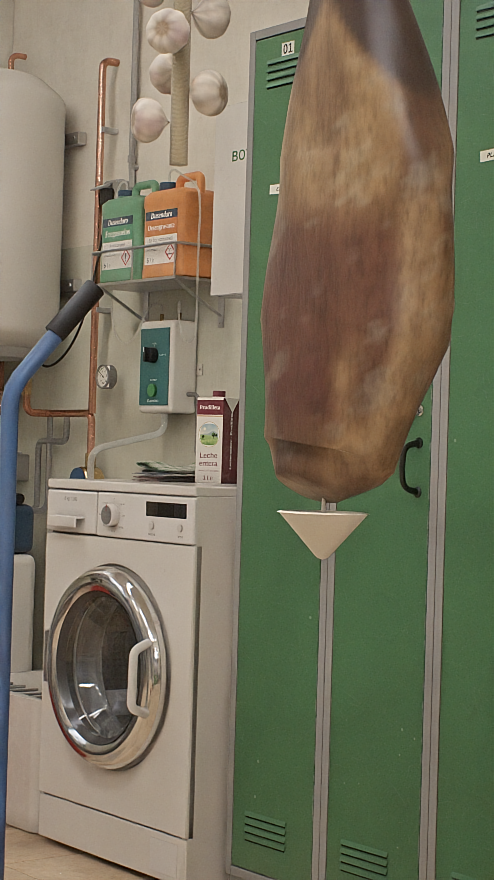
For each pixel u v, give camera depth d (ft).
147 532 12.267
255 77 11.837
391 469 5.719
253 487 11.714
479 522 10.025
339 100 5.698
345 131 5.677
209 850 11.944
